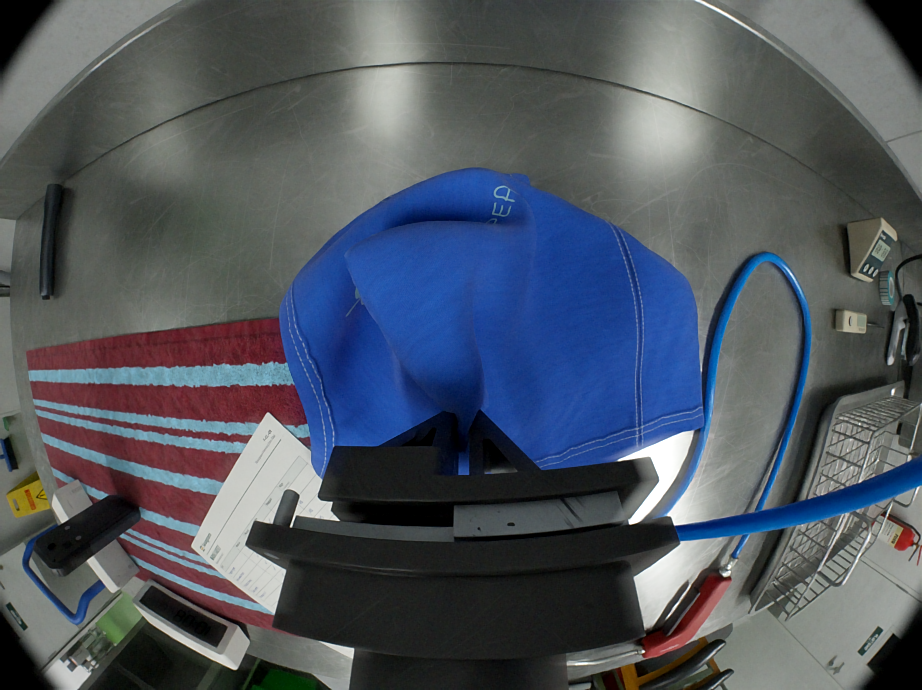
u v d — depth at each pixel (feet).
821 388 0.664
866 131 0.264
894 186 0.342
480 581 0.177
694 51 0.371
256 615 0.702
